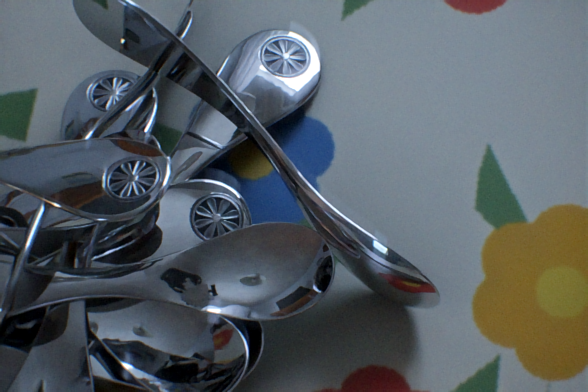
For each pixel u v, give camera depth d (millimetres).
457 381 500
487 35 536
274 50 534
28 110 537
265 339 508
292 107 524
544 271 509
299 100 526
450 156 523
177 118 533
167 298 495
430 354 503
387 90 532
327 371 503
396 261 484
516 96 528
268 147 494
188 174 512
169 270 497
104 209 467
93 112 521
